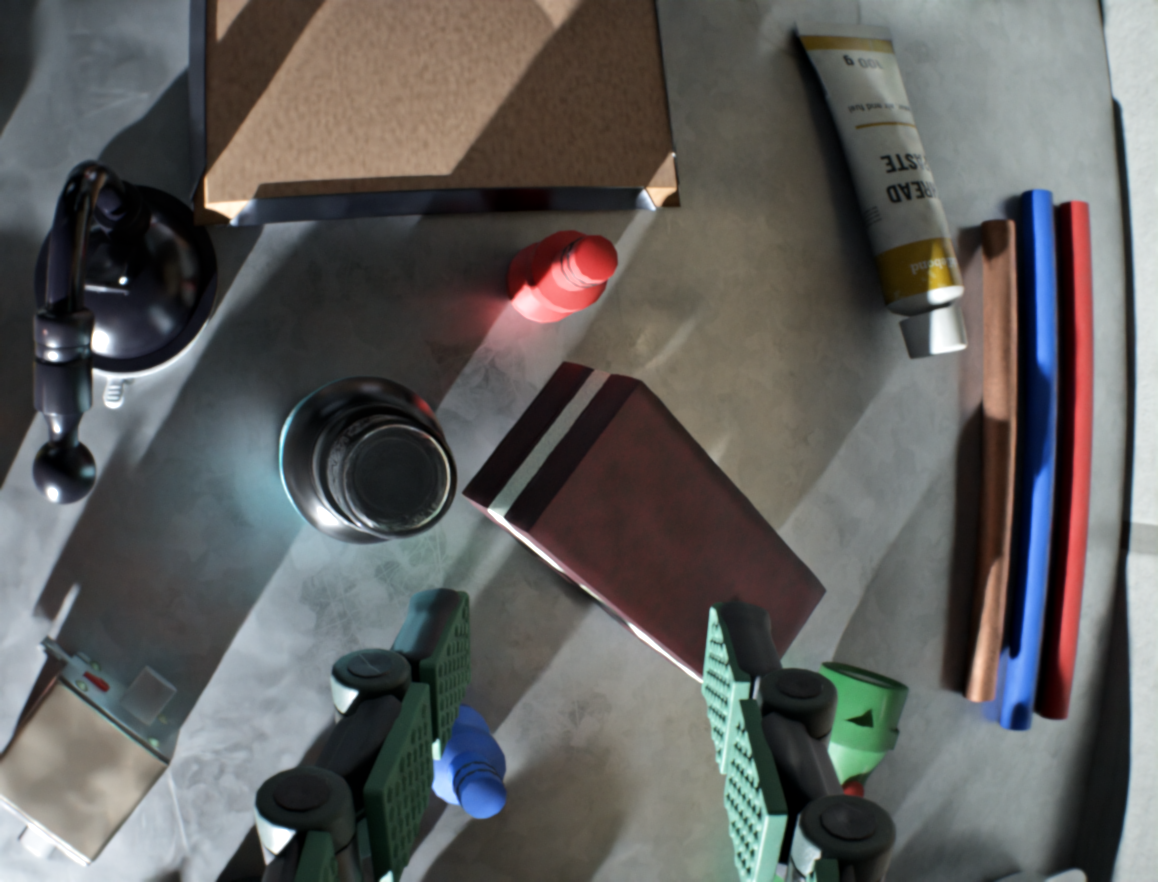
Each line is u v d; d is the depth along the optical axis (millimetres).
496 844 303
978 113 372
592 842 315
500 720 303
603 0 298
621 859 319
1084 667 405
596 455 233
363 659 165
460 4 280
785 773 138
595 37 297
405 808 142
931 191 325
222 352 270
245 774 274
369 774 140
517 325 302
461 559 297
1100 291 402
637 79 303
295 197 263
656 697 322
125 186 227
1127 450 412
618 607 248
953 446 367
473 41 282
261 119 259
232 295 270
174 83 261
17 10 241
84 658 253
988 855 388
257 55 258
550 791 309
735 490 264
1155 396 394
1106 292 404
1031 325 373
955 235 366
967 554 372
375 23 270
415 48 275
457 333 295
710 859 332
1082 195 397
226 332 270
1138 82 391
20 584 249
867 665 354
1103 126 405
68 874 252
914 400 359
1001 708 384
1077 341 379
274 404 276
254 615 275
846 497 348
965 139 369
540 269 270
